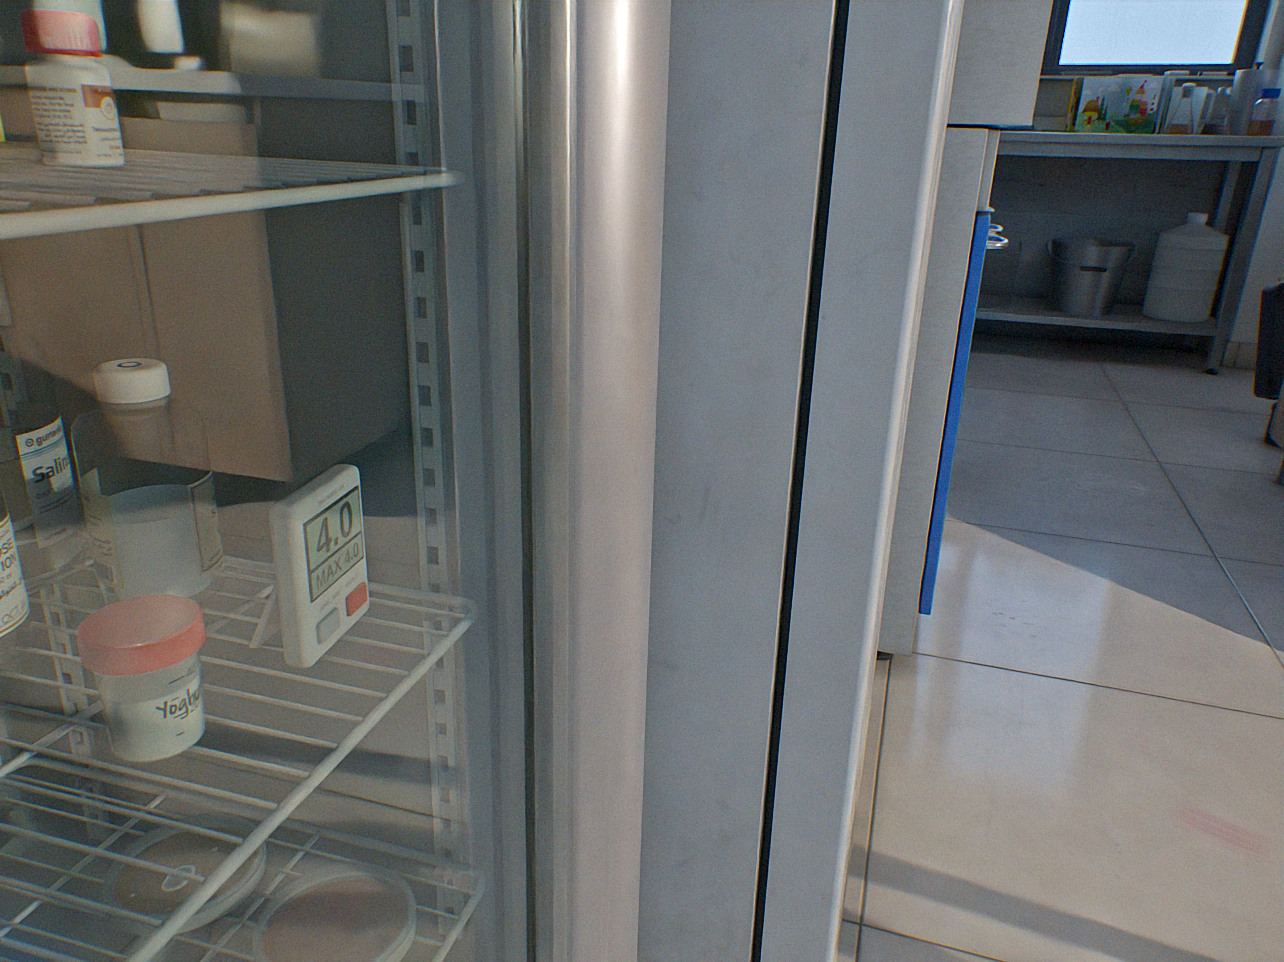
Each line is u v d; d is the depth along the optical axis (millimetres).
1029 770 1301
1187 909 1085
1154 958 1021
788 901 753
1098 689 1493
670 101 584
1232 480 2391
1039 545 1991
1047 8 1178
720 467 652
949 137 1253
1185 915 1077
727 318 617
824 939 754
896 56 541
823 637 670
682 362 636
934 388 1361
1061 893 1099
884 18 537
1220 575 1885
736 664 698
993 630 1653
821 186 588
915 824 1195
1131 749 1354
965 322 1325
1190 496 2280
